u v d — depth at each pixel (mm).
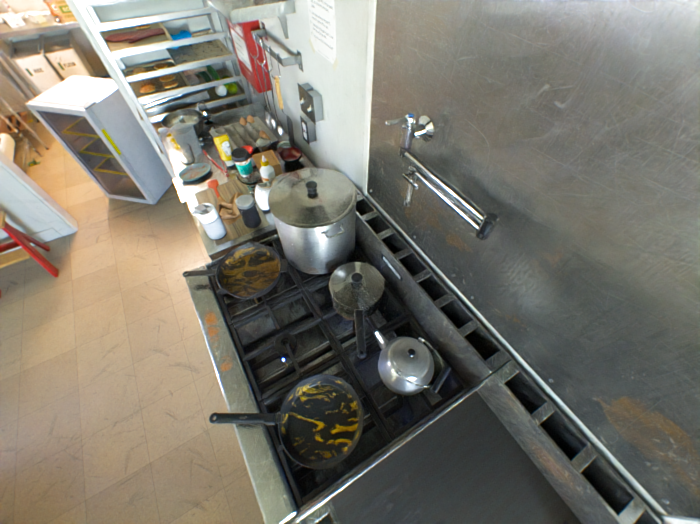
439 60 636
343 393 905
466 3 535
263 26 1408
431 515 742
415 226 999
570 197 521
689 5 326
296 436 838
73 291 2166
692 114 357
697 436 507
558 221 559
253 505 1463
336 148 1285
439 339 984
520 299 726
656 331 493
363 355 854
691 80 347
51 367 1849
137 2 1777
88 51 3514
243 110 1904
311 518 763
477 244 776
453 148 707
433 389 800
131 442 1617
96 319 2038
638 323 512
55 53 3016
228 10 1009
